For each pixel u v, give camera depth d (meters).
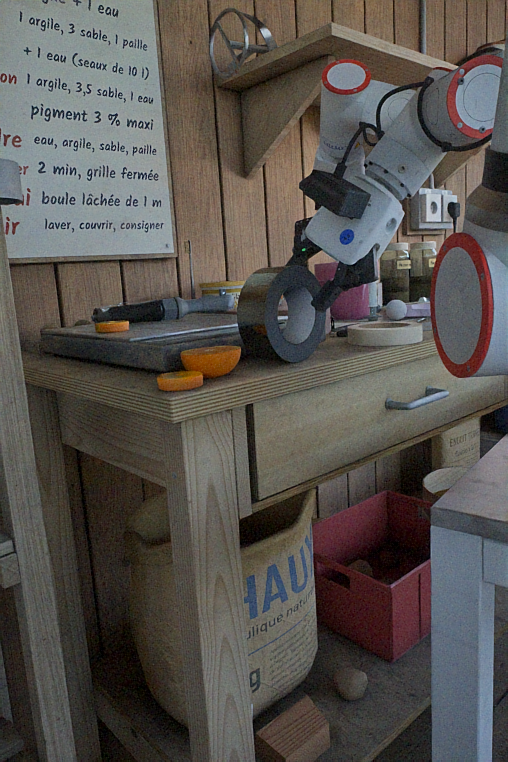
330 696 1.068
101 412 0.928
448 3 1.903
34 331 1.104
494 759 1.147
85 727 1.162
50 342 0.945
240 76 1.267
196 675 0.692
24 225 1.050
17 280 1.074
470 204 0.433
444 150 0.665
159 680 0.990
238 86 1.335
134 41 1.158
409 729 1.233
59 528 1.085
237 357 0.674
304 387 0.715
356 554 1.512
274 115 1.300
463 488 0.485
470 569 0.443
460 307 0.458
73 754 0.830
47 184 1.071
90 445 0.981
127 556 1.007
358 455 0.839
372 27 1.666
